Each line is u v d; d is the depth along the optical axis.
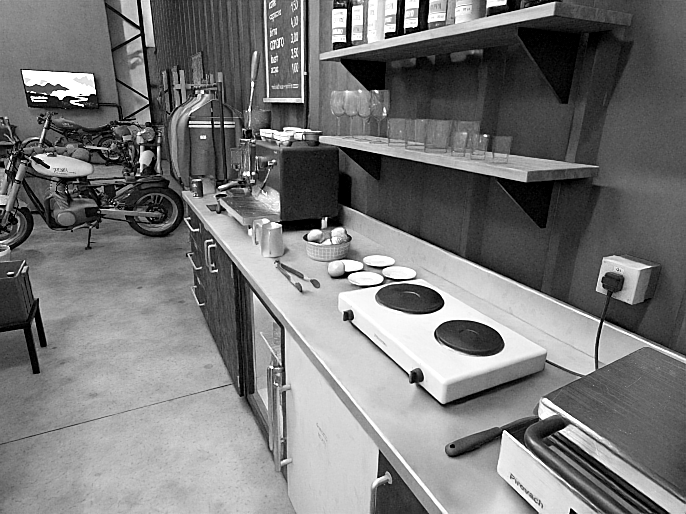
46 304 3.349
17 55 9.641
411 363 0.969
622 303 1.083
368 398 0.928
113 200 4.623
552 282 1.207
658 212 0.986
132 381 2.455
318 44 2.393
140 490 1.776
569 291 1.208
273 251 1.752
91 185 4.467
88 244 4.592
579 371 1.044
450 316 1.145
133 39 10.493
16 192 4.175
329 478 1.230
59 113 10.258
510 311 1.323
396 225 1.929
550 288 1.214
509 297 1.319
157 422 2.147
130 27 10.640
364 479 1.025
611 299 1.107
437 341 1.018
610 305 1.111
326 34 2.300
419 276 1.602
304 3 2.355
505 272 1.404
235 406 2.269
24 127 10.047
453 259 1.524
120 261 4.268
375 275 1.566
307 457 1.381
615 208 1.069
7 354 2.693
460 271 1.499
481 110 1.358
